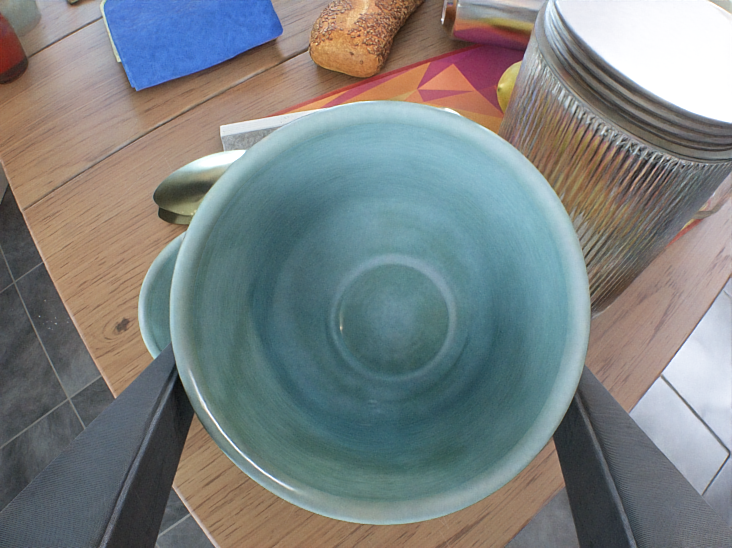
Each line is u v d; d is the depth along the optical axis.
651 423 1.040
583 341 0.102
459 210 0.152
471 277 0.165
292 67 0.410
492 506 0.263
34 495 0.075
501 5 0.383
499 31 0.398
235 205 0.114
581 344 0.102
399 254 0.168
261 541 0.249
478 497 0.101
